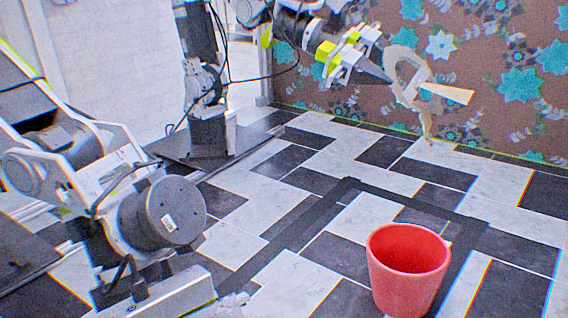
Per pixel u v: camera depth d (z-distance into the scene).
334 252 0.706
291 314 0.594
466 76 0.969
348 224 0.772
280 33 0.711
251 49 5.420
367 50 0.716
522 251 0.694
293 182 0.910
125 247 0.368
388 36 1.041
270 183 0.909
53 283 0.665
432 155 0.998
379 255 0.615
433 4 0.950
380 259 0.619
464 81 0.976
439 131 1.059
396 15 1.009
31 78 0.413
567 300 0.602
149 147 1.026
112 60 1.683
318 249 0.714
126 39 1.710
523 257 0.682
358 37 0.685
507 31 0.885
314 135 1.119
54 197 0.369
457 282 0.638
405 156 0.998
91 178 0.362
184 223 0.362
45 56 1.466
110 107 1.728
